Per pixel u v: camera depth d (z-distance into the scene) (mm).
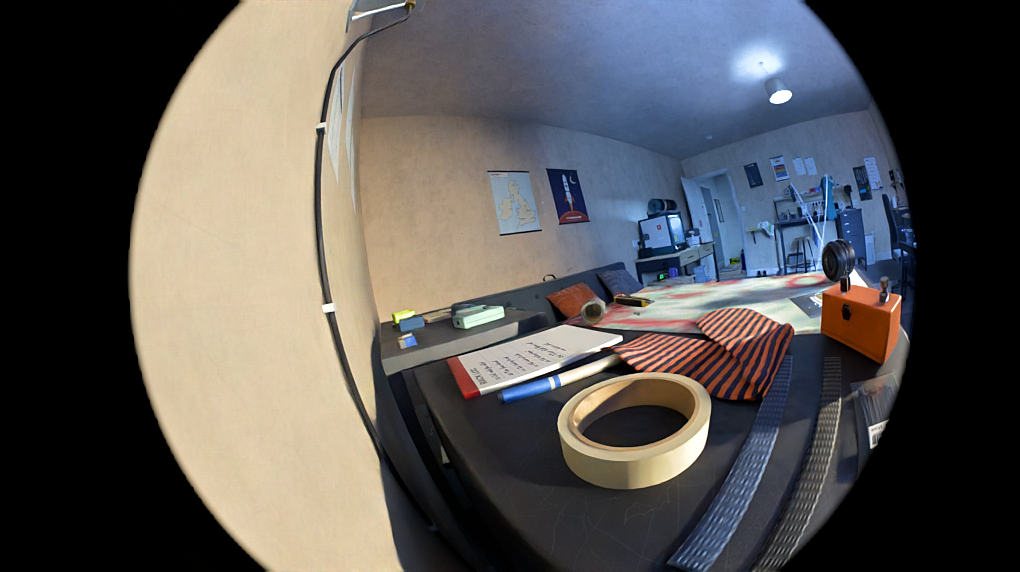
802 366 108
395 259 1773
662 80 1767
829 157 1560
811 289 218
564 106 2256
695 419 103
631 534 62
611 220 2956
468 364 341
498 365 318
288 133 98
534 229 2391
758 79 1312
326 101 178
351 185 718
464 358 372
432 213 1938
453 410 225
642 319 391
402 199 1823
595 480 104
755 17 498
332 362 163
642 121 2683
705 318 290
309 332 127
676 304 418
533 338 414
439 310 1058
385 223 1749
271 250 85
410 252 1834
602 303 440
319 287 180
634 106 2311
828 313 109
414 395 1735
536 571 120
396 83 1390
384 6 208
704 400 115
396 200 1798
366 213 1677
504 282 2201
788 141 2251
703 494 67
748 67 1189
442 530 259
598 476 102
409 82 1433
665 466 89
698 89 1830
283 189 103
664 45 1248
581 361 293
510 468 133
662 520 64
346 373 184
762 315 224
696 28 942
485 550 410
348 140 575
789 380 104
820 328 130
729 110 2161
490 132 2250
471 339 476
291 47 57
